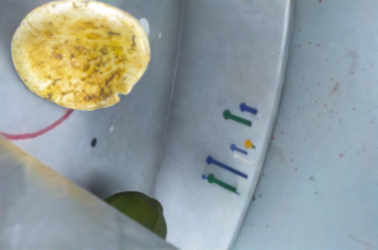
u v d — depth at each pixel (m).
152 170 0.292
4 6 0.154
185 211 0.281
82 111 0.212
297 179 0.220
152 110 0.260
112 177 0.257
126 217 0.071
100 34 0.149
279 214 0.237
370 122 0.166
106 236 0.063
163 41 0.239
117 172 0.259
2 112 0.176
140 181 0.286
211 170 0.253
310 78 0.197
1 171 0.083
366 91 0.165
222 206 0.251
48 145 0.204
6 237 0.062
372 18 0.153
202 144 0.255
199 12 0.230
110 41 0.152
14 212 0.069
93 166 0.238
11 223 0.066
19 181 0.079
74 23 0.143
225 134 0.237
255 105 0.213
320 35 0.182
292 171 0.223
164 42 0.240
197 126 0.256
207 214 0.263
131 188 0.280
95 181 0.246
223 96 0.232
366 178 0.173
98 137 0.230
